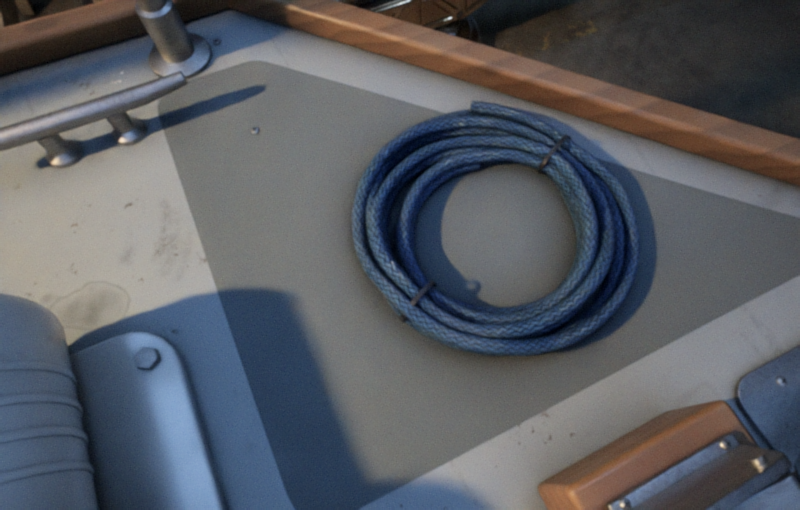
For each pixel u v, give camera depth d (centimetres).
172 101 46.8
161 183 43.0
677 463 27.2
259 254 40.3
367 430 34.8
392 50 47.9
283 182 43.1
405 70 48.8
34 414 26.1
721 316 38.6
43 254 40.1
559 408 35.6
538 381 36.3
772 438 34.4
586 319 36.6
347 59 49.3
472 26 153.1
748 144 41.9
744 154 42.6
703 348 37.5
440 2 133.1
